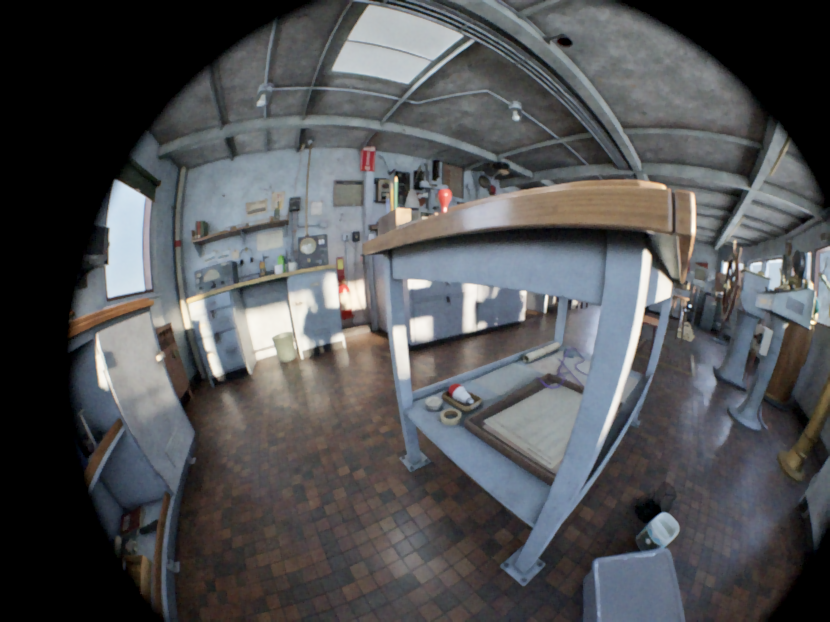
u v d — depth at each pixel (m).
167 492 0.337
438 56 0.589
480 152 2.117
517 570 0.514
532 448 0.621
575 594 0.415
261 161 1.196
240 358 1.523
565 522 0.661
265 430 1.022
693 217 0.096
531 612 0.388
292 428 1.074
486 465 0.582
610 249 0.196
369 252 0.574
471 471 0.564
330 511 0.673
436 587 0.473
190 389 1.152
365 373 1.726
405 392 0.789
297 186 1.612
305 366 1.835
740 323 1.315
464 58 0.623
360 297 2.605
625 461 0.886
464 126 1.595
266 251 1.695
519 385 0.976
